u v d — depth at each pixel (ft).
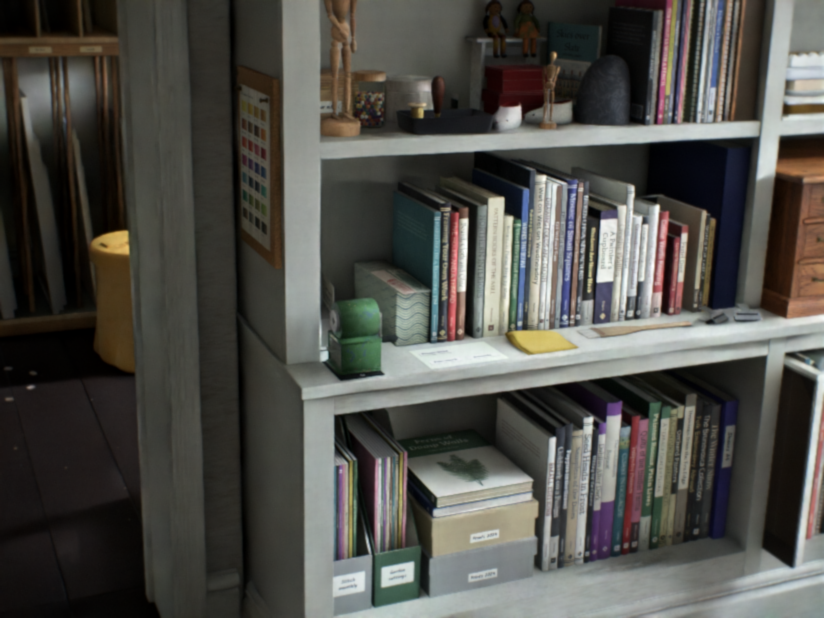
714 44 7.150
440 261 6.836
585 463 7.493
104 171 14.968
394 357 6.724
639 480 7.705
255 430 7.340
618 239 7.273
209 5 6.671
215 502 7.543
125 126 7.391
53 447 10.827
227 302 7.201
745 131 7.370
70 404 11.816
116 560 8.908
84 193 13.749
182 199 6.855
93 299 14.209
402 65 7.412
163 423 7.375
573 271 7.206
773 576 8.036
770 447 7.739
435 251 6.799
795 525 7.627
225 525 7.616
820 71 7.517
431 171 7.692
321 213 7.474
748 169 7.526
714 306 7.725
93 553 9.001
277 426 6.854
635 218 7.279
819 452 7.906
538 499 7.551
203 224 7.008
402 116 6.710
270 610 7.420
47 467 10.422
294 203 6.322
